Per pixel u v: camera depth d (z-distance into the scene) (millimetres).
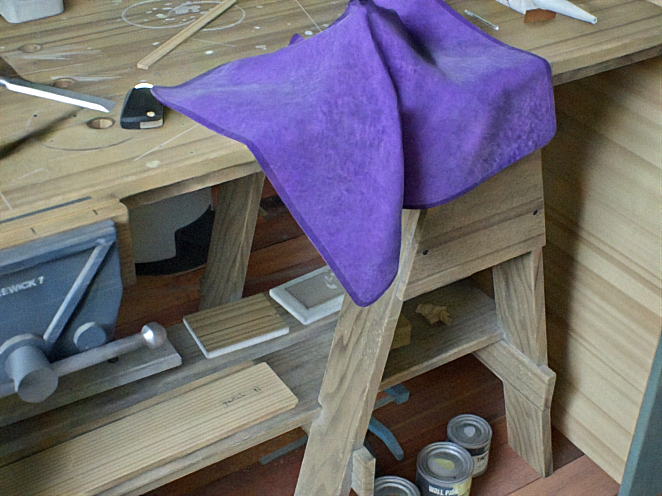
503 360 1499
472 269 1221
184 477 1609
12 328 768
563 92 1395
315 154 910
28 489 1182
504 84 1003
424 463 1511
